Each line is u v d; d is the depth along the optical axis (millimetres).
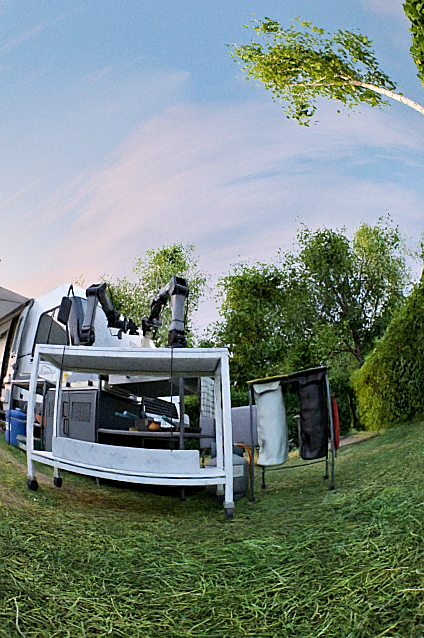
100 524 517
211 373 1256
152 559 317
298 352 8174
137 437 1761
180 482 768
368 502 418
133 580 206
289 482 1259
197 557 359
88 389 1569
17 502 443
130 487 1300
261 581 198
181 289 1300
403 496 310
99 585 152
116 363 1152
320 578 131
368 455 1312
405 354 1799
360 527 285
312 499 720
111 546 377
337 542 264
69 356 1085
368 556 126
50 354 1001
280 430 1102
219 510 838
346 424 4298
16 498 477
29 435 791
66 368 1229
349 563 141
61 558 213
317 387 1106
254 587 172
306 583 127
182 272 15519
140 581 208
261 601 109
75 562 215
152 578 229
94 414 1429
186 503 927
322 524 433
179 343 1199
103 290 1348
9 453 1293
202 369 1231
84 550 291
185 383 1514
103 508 724
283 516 616
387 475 609
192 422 5844
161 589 180
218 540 460
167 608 112
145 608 100
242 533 528
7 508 324
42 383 1804
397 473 555
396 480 467
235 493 1046
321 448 961
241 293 13849
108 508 761
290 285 11947
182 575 259
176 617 79
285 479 1347
